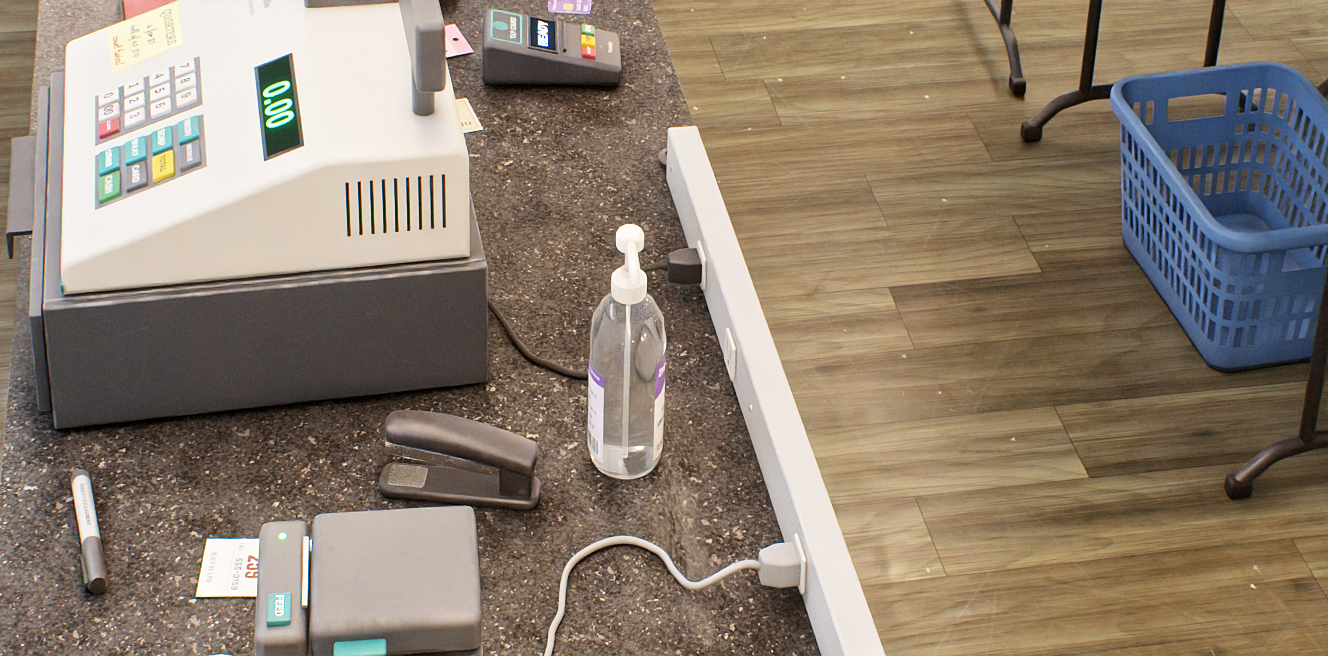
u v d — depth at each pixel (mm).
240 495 2030
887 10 5028
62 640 1878
